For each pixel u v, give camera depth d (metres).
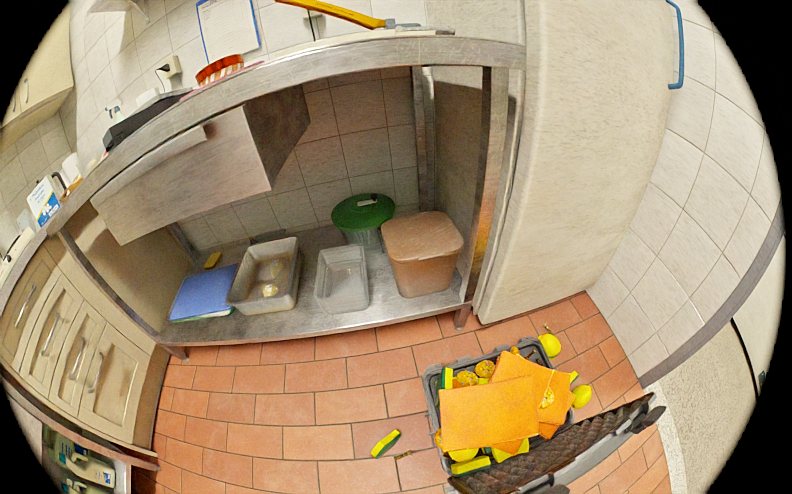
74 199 0.221
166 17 0.340
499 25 0.287
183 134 0.232
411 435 0.599
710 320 0.203
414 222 0.714
